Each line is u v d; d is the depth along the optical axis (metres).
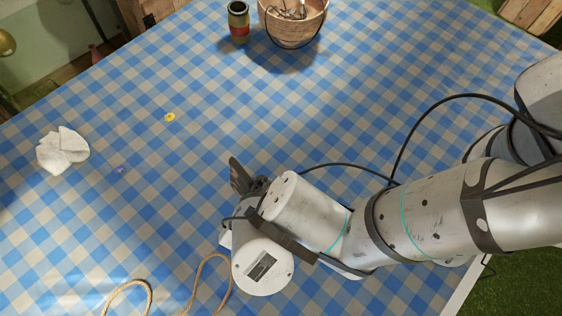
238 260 0.541
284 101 1.193
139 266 0.935
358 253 0.527
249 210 0.626
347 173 1.082
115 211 0.999
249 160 1.088
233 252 0.565
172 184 1.043
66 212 0.992
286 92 1.211
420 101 1.216
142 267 0.934
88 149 1.066
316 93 1.214
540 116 0.338
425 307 0.918
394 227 0.456
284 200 0.541
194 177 1.055
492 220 0.358
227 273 0.936
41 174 1.040
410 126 1.168
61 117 1.130
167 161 1.075
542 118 0.336
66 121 1.124
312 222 0.555
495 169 0.377
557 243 0.350
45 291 0.899
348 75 1.255
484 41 1.356
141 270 0.931
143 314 0.877
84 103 1.157
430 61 1.300
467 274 0.963
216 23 1.343
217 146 1.106
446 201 0.395
